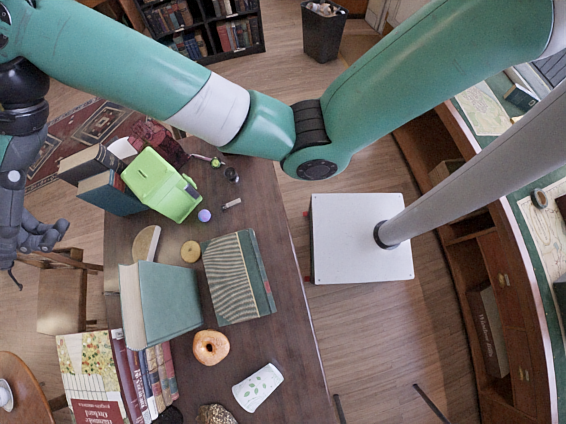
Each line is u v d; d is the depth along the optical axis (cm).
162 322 35.9
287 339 51.3
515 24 8.8
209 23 171.2
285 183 148.0
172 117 19.9
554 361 48.3
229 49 185.3
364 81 19.2
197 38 166.0
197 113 20.2
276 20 219.1
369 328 116.3
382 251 100.8
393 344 111.9
